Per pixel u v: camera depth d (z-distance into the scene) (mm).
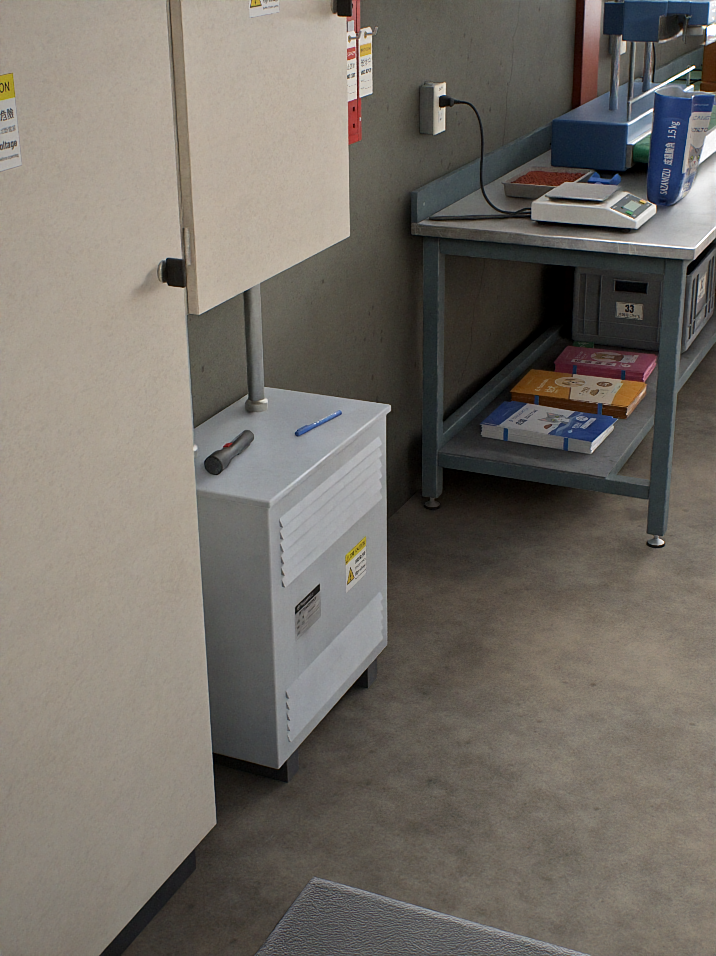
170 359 2144
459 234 3628
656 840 2625
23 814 1971
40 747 1984
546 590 3535
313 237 2748
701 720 2990
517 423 3990
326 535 2766
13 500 1844
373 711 3039
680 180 3779
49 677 1979
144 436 2110
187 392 2204
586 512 3957
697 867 2553
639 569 3633
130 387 2056
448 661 3226
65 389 1912
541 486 4127
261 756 2746
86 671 2062
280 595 2631
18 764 1942
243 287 2525
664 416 3606
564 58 4758
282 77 2540
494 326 4513
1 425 1799
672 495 4056
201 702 2399
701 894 2486
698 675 3156
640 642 3293
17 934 2002
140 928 2411
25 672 1925
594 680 3142
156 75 1997
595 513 3950
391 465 3894
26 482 1864
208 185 2364
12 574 1866
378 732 2965
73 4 1804
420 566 3665
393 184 3621
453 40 3843
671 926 2412
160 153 2036
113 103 1914
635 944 2373
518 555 3716
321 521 2745
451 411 4267
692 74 6179
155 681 2248
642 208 3627
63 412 1915
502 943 2371
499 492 4091
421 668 3199
